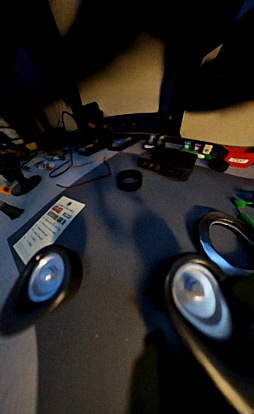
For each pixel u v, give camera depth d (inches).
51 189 9.04
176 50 11.94
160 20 11.66
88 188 8.28
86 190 8.11
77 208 6.65
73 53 17.62
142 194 7.16
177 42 11.69
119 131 26.09
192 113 15.08
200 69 11.86
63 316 2.78
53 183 9.86
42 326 2.69
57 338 2.51
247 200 5.84
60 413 2.07
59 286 2.25
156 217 5.67
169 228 5.10
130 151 14.37
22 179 9.33
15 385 2.34
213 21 8.41
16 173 6.94
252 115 12.26
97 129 14.36
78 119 11.36
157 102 16.56
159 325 2.52
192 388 2.05
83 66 17.91
